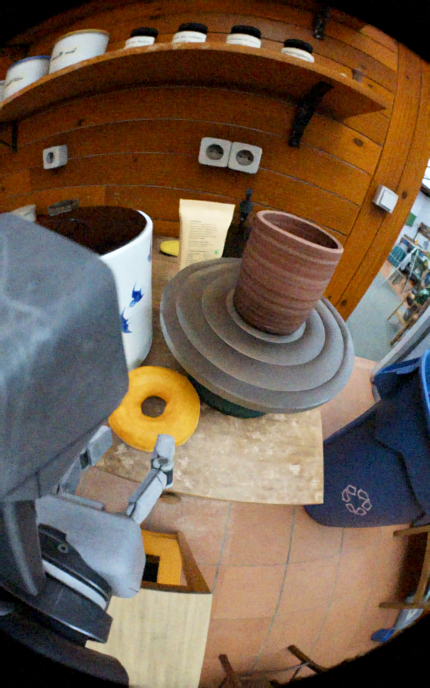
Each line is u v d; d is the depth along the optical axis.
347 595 0.352
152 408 0.248
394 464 0.379
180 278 0.235
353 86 0.099
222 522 0.720
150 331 0.276
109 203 0.508
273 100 0.255
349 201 0.391
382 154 0.312
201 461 0.214
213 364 0.166
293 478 0.208
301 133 0.285
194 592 0.156
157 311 0.358
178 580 0.440
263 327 0.190
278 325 0.183
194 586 0.177
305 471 0.214
